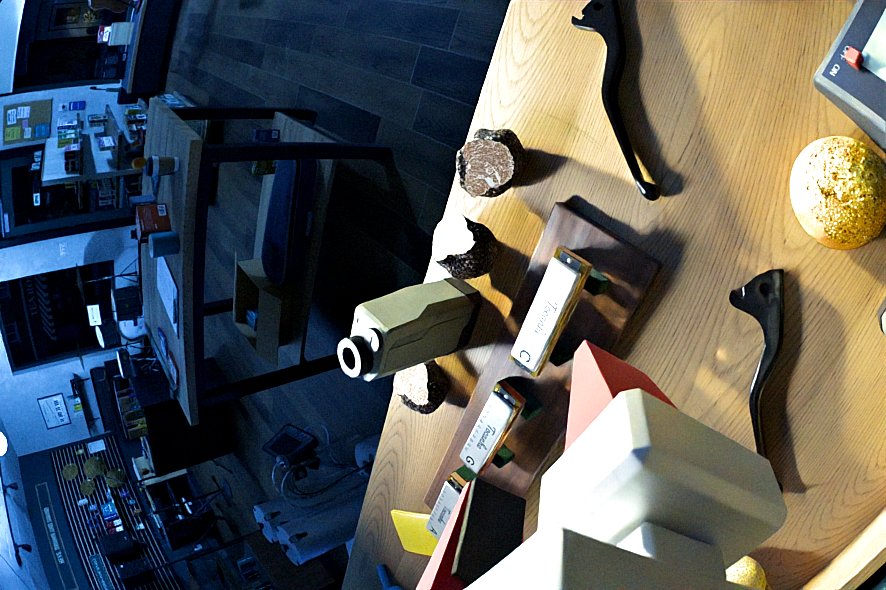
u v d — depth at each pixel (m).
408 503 0.615
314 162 1.740
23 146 3.465
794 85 0.237
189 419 1.704
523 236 0.419
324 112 2.048
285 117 1.899
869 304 0.229
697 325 0.325
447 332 0.448
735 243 0.295
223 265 3.205
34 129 3.482
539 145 0.390
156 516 5.013
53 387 5.105
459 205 0.463
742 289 0.296
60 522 4.486
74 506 4.825
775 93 0.249
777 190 0.265
